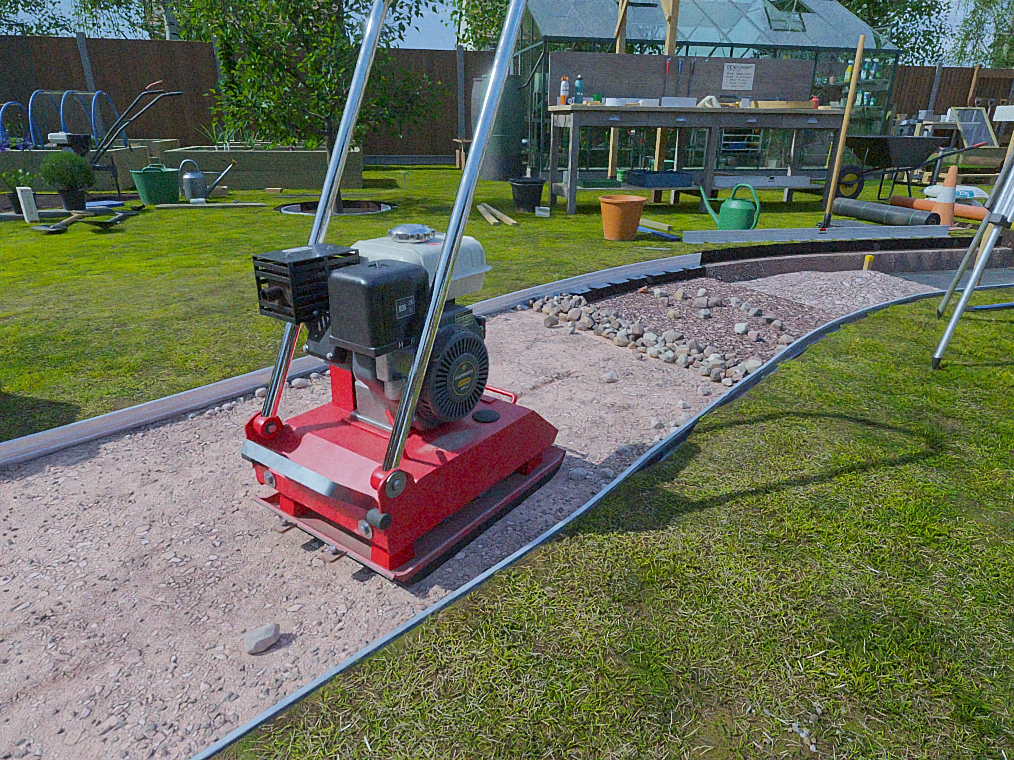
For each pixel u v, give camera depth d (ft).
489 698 2.900
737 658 3.133
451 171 31.308
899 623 3.365
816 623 3.338
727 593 3.564
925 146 19.793
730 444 5.211
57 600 3.709
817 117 18.154
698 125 17.519
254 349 7.191
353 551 3.900
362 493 3.704
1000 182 7.396
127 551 4.156
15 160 21.008
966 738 2.739
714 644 3.215
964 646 3.222
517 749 2.644
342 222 15.919
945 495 4.532
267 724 2.763
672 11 18.432
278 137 15.786
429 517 3.929
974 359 7.168
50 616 3.627
